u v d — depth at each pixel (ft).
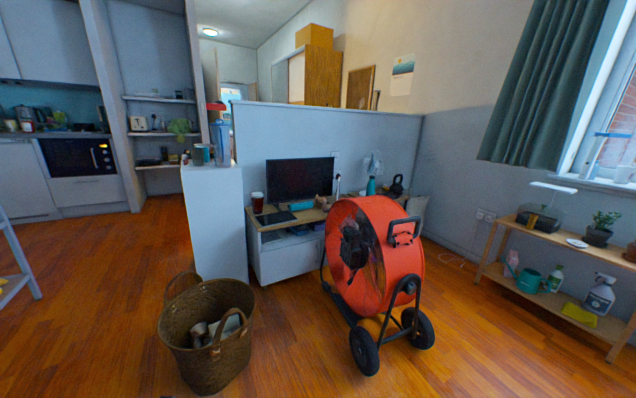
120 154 7.998
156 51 9.166
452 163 6.929
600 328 4.134
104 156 7.938
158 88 9.547
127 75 8.967
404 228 3.558
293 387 3.369
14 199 7.192
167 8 8.691
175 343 3.432
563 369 3.817
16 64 6.896
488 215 6.210
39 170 7.265
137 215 8.574
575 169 5.166
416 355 3.924
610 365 3.922
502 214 5.945
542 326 4.631
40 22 6.900
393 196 6.417
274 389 3.332
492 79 5.777
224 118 38.578
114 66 8.159
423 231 8.090
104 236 7.065
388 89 8.738
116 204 8.666
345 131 6.261
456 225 7.055
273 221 4.724
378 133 6.863
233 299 4.005
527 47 4.884
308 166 5.538
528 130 4.870
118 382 3.321
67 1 7.028
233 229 4.725
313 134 5.813
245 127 4.961
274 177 5.191
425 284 5.671
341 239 4.270
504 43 5.477
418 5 7.264
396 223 3.186
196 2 13.623
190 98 9.778
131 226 7.749
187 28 8.791
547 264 5.280
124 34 8.585
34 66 7.101
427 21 7.071
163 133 9.026
